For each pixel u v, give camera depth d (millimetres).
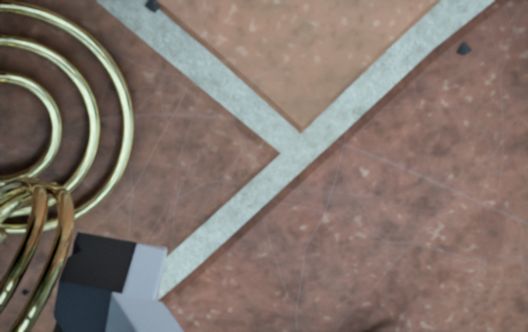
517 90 234
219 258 249
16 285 159
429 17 225
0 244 241
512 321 268
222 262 249
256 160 237
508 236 254
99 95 225
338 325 263
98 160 232
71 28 213
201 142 233
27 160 231
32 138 228
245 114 232
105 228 241
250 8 218
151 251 171
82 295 160
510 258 258
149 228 243
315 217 246
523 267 259
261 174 240
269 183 241
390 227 249
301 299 257
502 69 231
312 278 255
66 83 222
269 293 255
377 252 253
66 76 222
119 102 226
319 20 221
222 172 237
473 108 236
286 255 250
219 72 226
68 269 162
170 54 223
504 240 255
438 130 237
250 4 218
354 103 233
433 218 249
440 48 228
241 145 234
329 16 221
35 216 166
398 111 234
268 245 248
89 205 234
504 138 240
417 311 263
